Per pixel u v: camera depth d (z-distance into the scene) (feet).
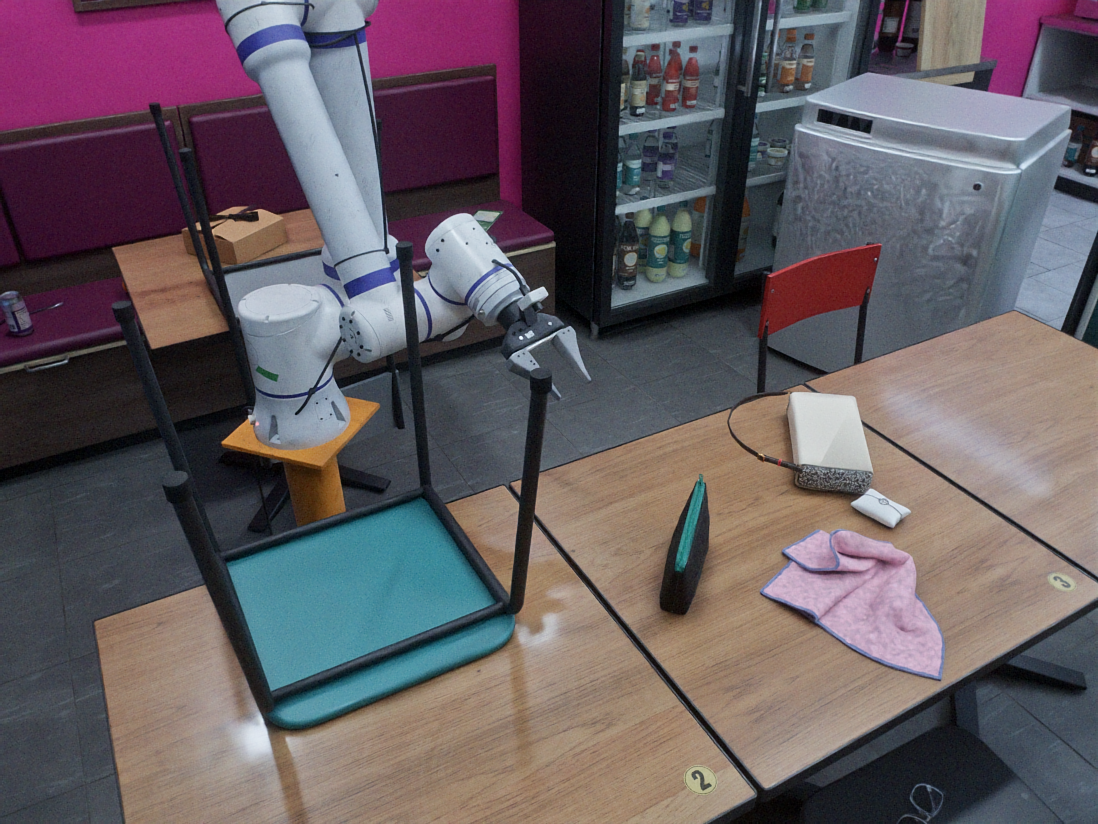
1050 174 9.478
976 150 8.442
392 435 9.749
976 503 4.904
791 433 5.386
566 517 4.850
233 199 10.022
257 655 3.919
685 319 11.978
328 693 3.799
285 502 8.695
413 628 4.109
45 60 8.655
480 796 3.445
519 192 12.101
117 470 9.265
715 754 3.590
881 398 5.824
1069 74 16.394
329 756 3.602
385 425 7.635
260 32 4.359
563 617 4.233
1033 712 6.577
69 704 6.742
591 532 4.744
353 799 3.438
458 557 4.509
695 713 3.794
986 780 4.487
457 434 9.752
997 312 10.090
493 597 4.271
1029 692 6.732
